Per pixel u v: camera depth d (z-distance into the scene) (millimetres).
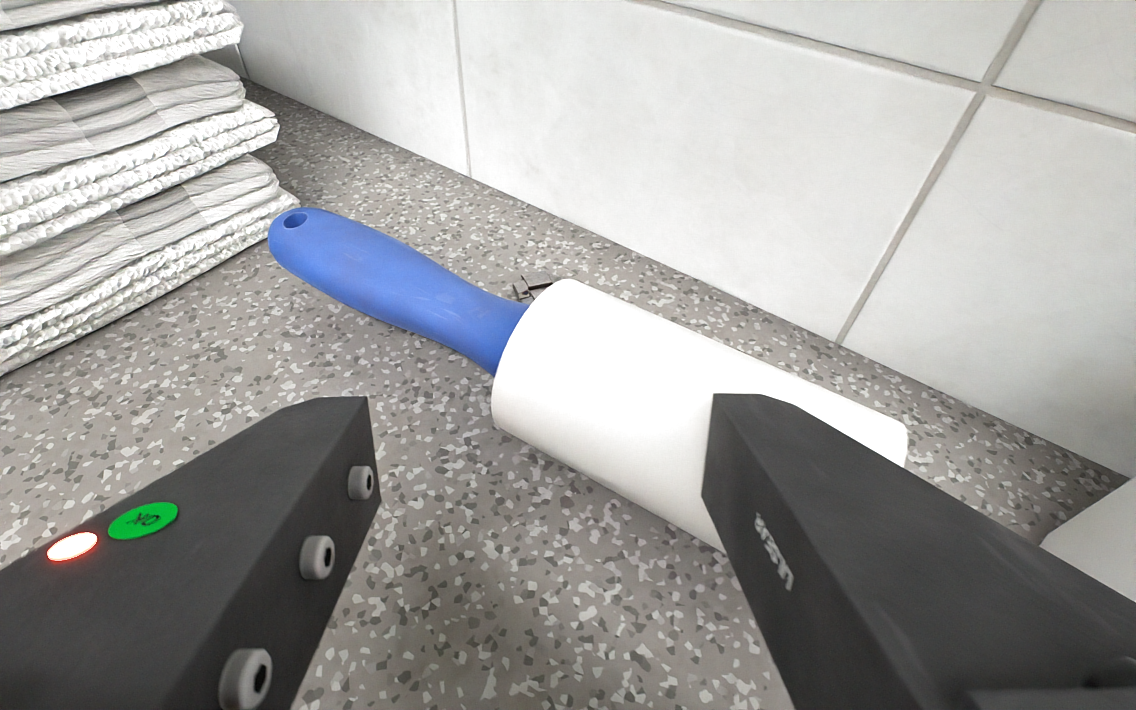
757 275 227
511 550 160
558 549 161
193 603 61
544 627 146
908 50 154
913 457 188
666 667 141
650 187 232
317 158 301
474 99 261
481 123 267
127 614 59
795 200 199
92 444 177
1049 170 151
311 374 200
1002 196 161
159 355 203
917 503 80
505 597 151
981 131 155
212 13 197
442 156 299
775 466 88
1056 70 138
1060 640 58
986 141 156
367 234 197
